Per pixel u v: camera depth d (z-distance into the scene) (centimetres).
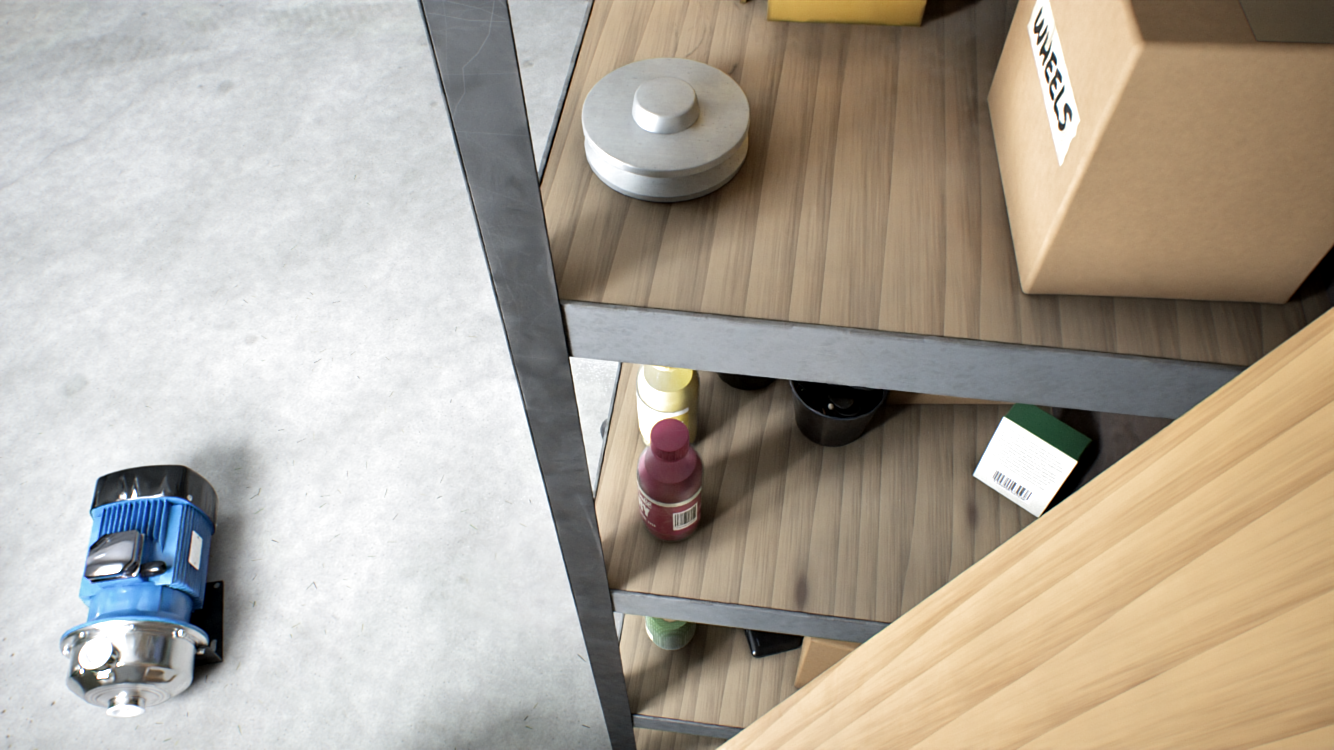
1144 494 36.2
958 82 65.3
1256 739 28.4
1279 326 53.5
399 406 218.5
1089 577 38.3
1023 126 55.5
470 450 211.9
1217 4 42.3
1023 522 95.0
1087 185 47.5
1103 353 52.5
